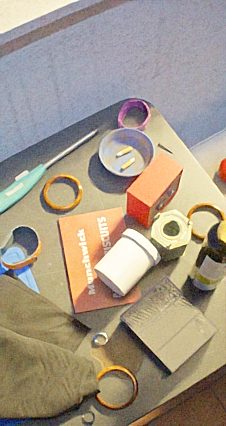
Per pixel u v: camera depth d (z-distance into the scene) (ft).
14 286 2.720
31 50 2.483
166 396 2.516
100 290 2.721
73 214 2.915
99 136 3.114
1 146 3.053
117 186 2.981
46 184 2.954
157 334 2.499
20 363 2.533
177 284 2.749
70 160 3.051
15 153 3.205
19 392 2.476
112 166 3.018
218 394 4.727
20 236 2.866
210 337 2.488
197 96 3.903
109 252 2.632
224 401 4.698
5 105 2.744
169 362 2.443
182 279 2.760
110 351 2.610
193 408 4.680
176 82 3.547
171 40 3.066
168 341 2.484
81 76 2.901
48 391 2.459
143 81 3.307
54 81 2.804
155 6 2.695
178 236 2.594
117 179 2.999
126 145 3.073
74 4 2.269
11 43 2.360
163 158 2.702
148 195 2.619
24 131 3.057
